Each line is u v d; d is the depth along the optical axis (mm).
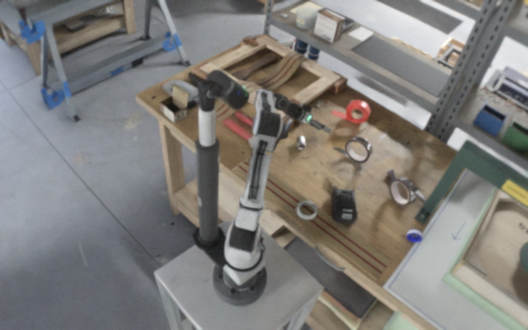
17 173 2315
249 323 1130
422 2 4631
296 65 1745
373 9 4313
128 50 3095
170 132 1759
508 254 1129
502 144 1413
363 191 1344
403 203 1283
